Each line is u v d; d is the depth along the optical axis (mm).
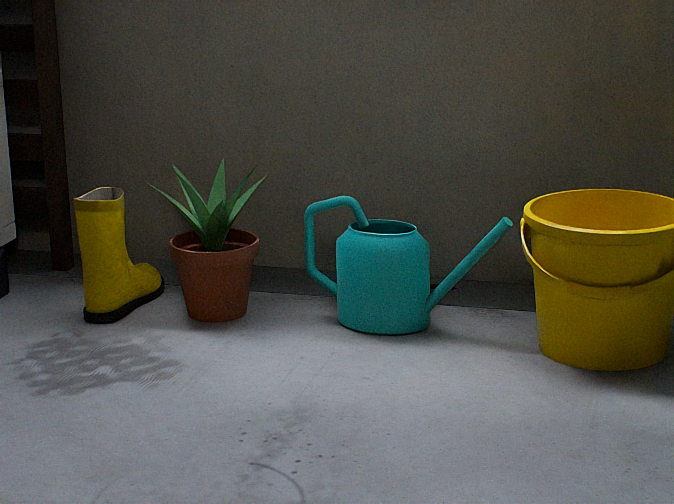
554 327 1997
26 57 2486
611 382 1936
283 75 2365
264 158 2418
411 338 2117
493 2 2234
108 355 2072
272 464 1708
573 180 2282
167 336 2145
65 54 2464
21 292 2362
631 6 2177
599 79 2223
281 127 2393
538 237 1978
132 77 2441
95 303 2195
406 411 1854
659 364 1996
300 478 1670
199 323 2199
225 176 2447
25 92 2396
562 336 1989
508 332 2134
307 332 2151
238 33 2365
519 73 2255
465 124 2304
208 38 2383
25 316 2245
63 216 2440
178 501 1618
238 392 1927
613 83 2219
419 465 1697
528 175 2300
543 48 2233
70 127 2502
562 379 1950
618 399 1878
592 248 1913
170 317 2228
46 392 1939
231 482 1663
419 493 1626
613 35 2197
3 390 1949
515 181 2309
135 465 1712
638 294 1935
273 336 2136
